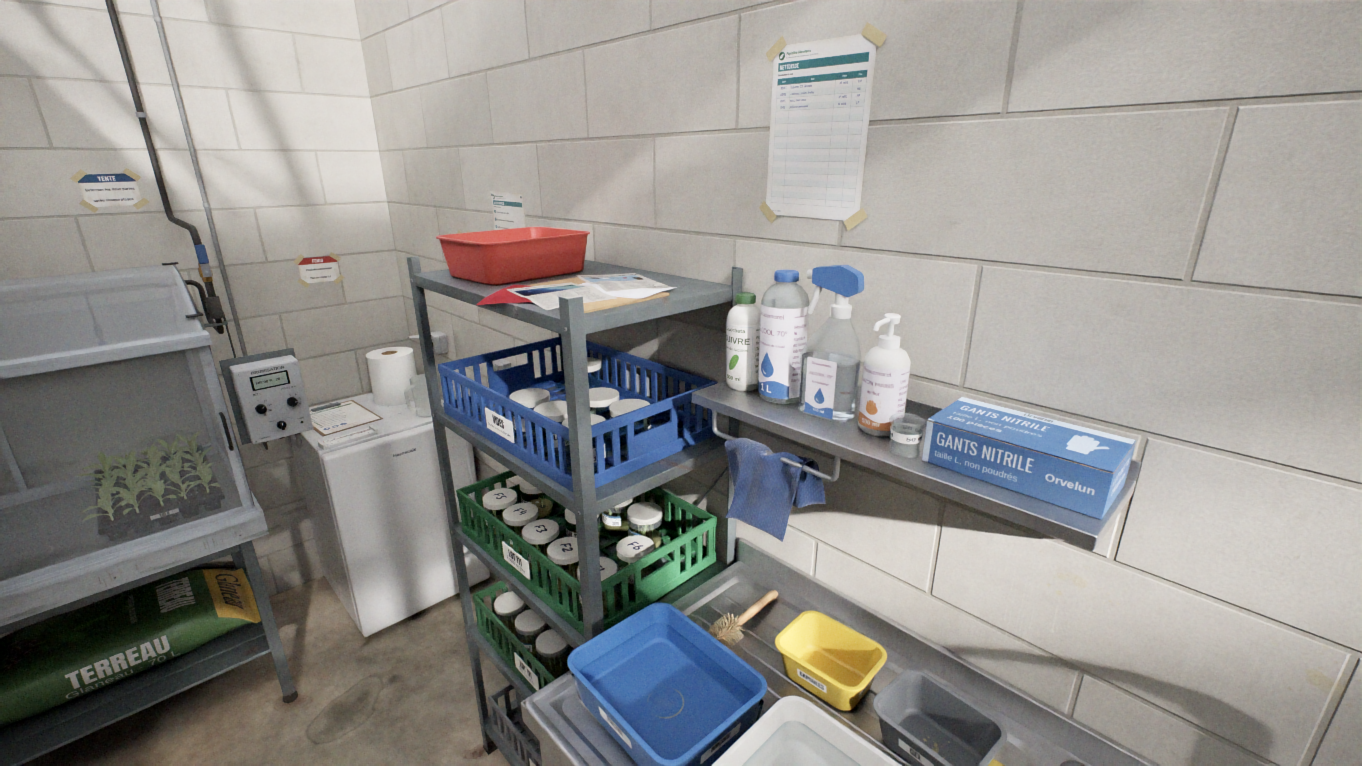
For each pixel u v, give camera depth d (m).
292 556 2.777
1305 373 0.717
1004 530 1.024
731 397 1.186
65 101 1.967
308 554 2.824
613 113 1.482
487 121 1.917
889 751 1.025
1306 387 0.719
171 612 2.094
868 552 1.241
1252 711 0.833
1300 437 0.733
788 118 1.134
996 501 0.818
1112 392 0.863
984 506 0.831
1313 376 0.712
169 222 2.212
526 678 1.631
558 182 1.718
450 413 1.564
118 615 2.078
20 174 1.938
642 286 1.297
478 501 1.717
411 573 2.523
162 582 2.241
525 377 1.733
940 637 1.165
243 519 1.915
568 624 1.364
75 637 1.982
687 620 1.189
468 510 1.639
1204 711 0.875
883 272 1.071
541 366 1.762
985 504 0.829
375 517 2.361
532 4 1.610
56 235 2.024
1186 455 0.818
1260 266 0.723
